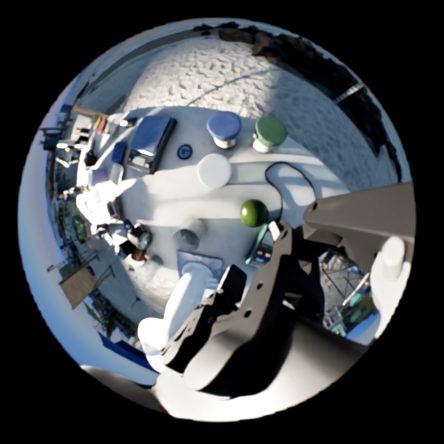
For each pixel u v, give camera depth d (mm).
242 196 319
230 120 179
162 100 785
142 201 372
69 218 2191
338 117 459
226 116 177
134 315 3061
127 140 306
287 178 282
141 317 2838
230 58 434
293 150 252
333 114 476
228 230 355
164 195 352
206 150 294
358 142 455
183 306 228
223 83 658
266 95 650
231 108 776
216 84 672
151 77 600
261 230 323
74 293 694
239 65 492
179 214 363
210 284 375
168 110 258
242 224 343
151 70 518
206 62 502
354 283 1099
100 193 405
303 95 518
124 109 818
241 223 342
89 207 462
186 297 257
